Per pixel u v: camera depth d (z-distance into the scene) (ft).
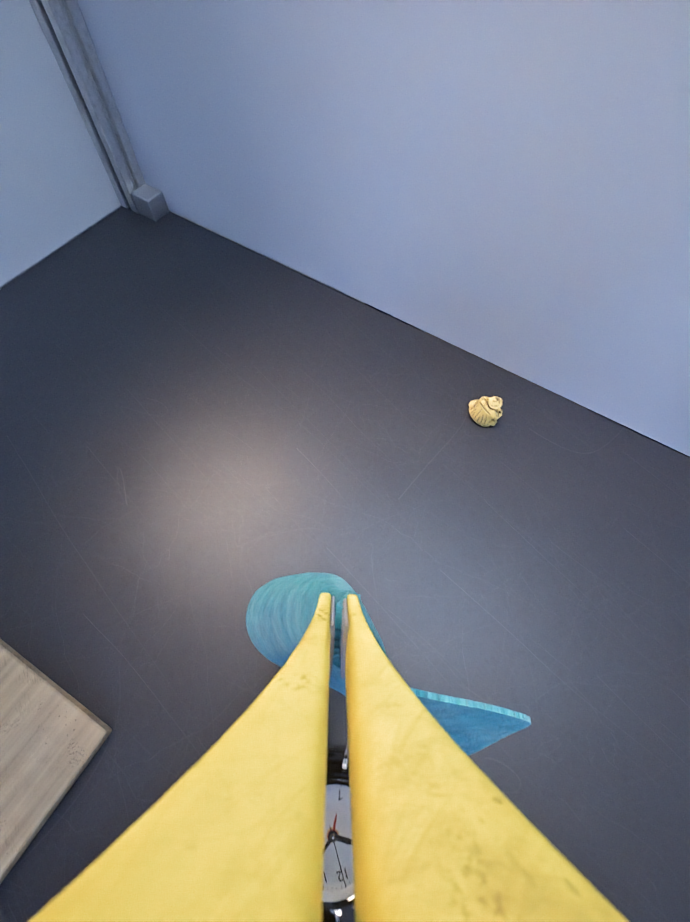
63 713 1.229
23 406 1.746
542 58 1.090
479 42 1.130
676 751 1.313
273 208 1.965
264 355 1.943
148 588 1.445
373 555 1.543
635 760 1.296
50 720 1.219
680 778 1.281
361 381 1.906
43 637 1.358
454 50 1.171
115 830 1.152
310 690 0.219
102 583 1.444
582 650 1.434
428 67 1.232
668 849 1.202
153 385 1.831
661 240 1.262
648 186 1.179
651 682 1.400
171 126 1.905
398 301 2.006
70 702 1.245
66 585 1.434
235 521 1.572
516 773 1.264
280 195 1.884
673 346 1.488
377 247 1.826
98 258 2.173
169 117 1.871
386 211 1.668
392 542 1.569
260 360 1.928
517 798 1.236
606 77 1.055
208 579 1.470
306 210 1.873
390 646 1.405
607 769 1.281
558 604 1.500
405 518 1.616
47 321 1.961
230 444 1.720
